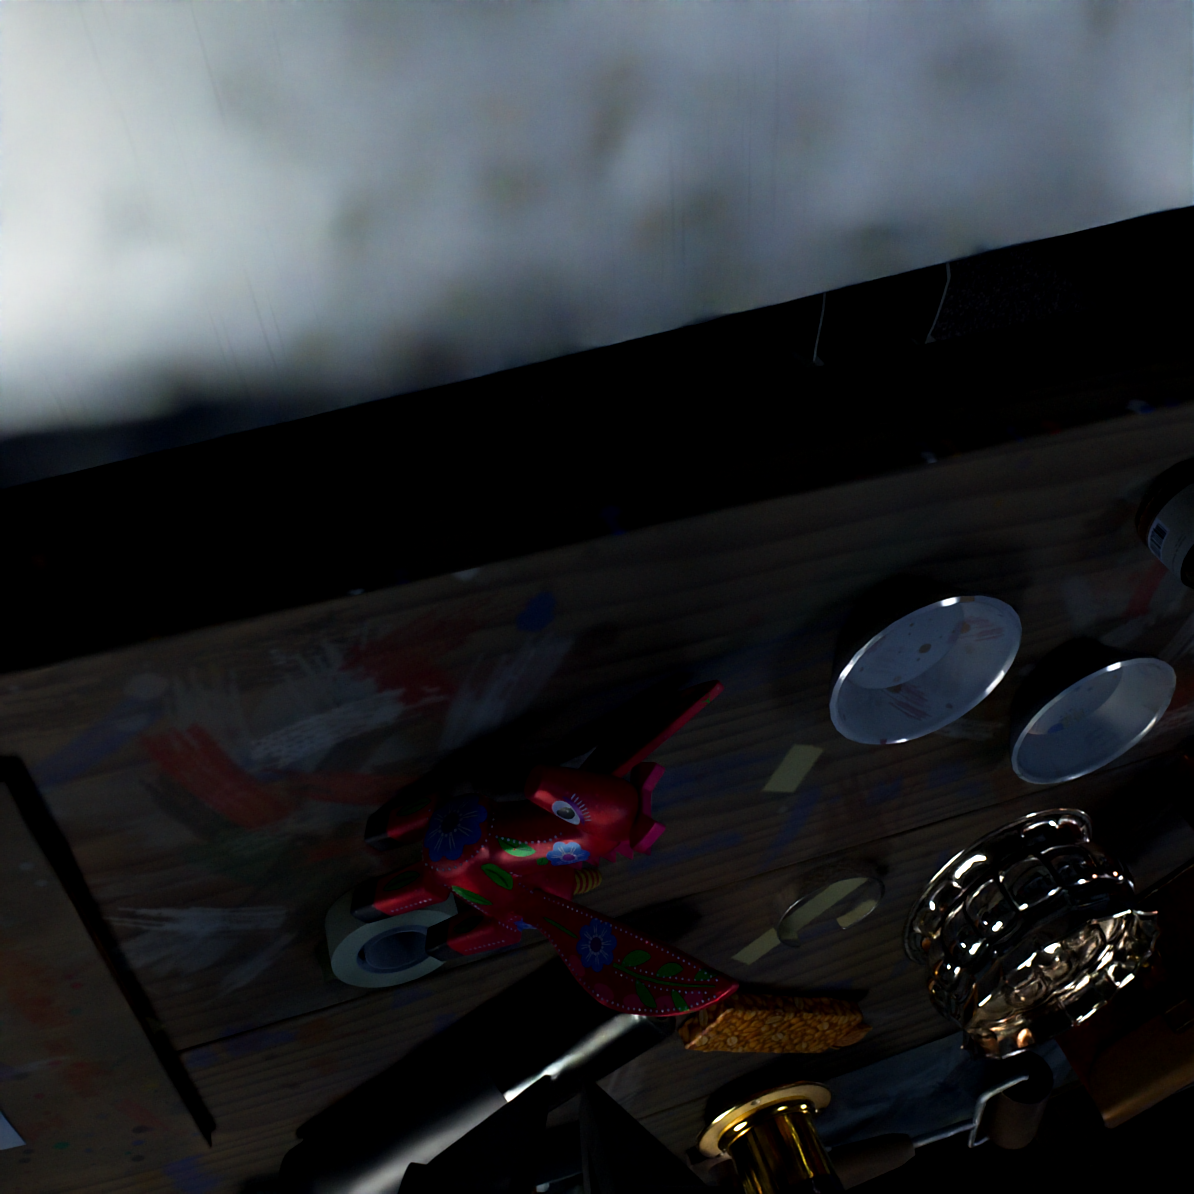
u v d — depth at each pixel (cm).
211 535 47.3
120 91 35.6
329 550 38.8
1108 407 44.0
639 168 42.9
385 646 39.2
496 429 127.2
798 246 47.4
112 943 45.2
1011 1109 84.5
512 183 41.7
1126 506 47.2
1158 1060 70.0
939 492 43.0
